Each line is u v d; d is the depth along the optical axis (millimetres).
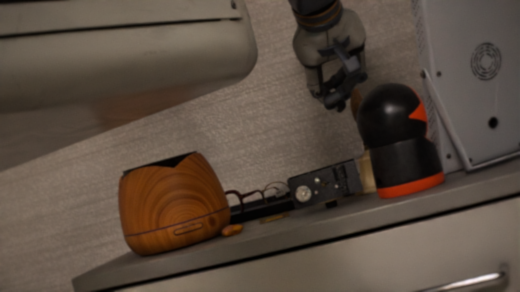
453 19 983
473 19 993
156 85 328
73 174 1552
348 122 1369
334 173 1016
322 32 862
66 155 1553
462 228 877
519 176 843
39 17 269
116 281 1015
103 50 293
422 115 938
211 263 969
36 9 269
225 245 961
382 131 936
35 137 391
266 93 1409
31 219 1597
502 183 850
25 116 292
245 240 952
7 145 388
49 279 1599
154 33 316
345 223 911
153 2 317
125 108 378
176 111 1468
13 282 1630
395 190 942
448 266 886
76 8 284
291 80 1392
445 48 989
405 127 929
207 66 345
